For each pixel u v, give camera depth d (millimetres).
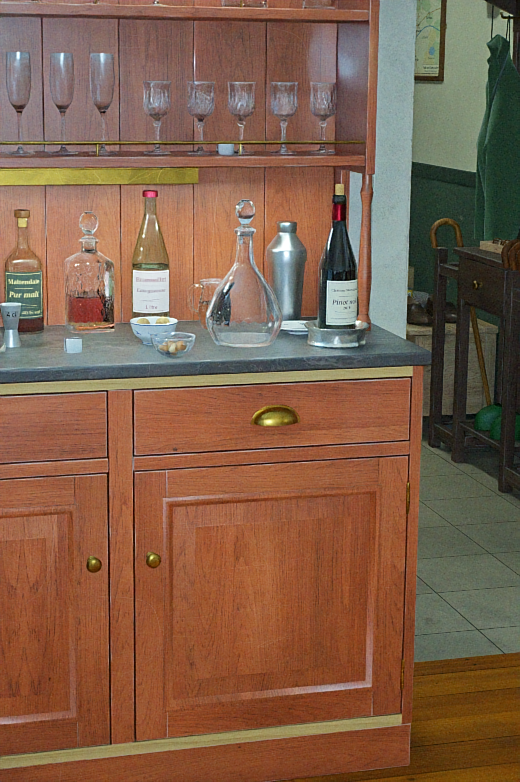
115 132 3286
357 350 3083
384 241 3518
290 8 3332
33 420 2914
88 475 2966
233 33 3310
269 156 3172
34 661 3015
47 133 3248
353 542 3149
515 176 5780
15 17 3182
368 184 3248
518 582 4476
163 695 3100
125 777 3121
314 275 3471
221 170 3365
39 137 3245
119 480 2984
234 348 3090
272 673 3160
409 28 3430
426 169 6827
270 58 3343
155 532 3026
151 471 2998
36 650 3011
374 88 3199
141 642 3066
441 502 5290
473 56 6299
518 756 3345
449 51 6543
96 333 3245
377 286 3535
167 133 3316
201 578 3073
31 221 3276
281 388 3035
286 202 3419
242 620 3116
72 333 3242
